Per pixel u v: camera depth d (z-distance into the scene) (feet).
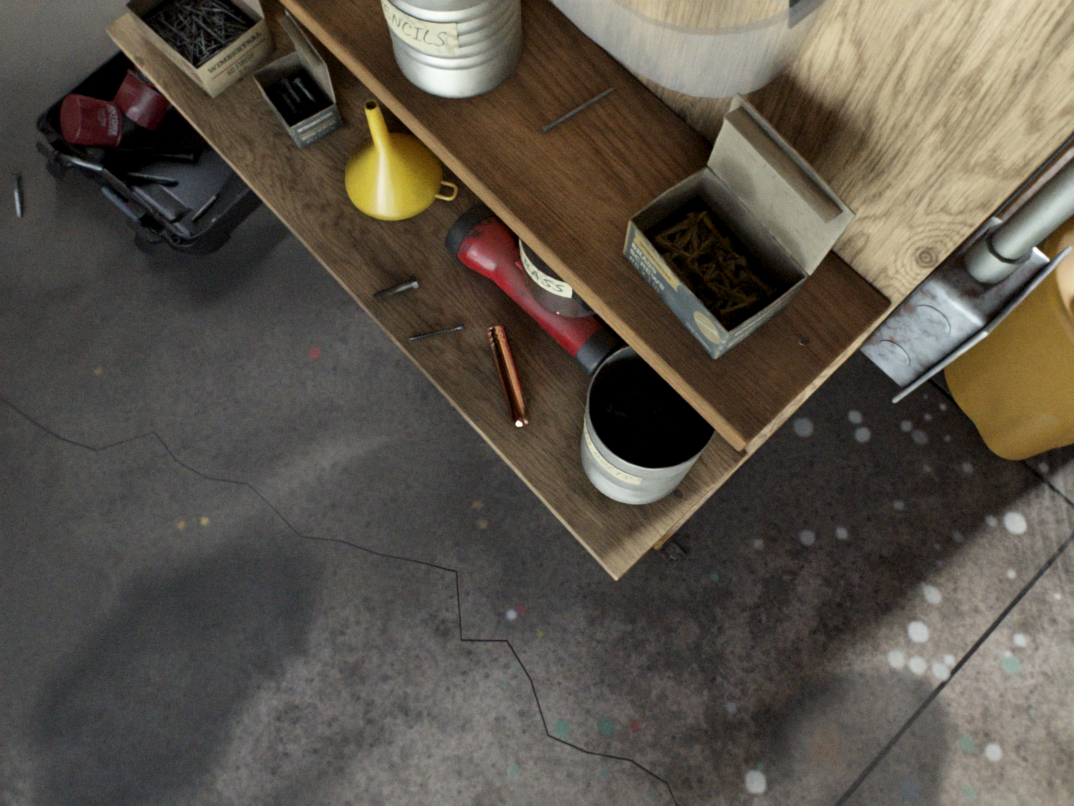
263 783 4.537
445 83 1.511
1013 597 4.919
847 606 4.885
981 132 1.055
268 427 5.165
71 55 6.009
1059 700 4.744
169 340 5.335
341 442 5.143
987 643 4.834
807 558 4.969
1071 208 1.157
